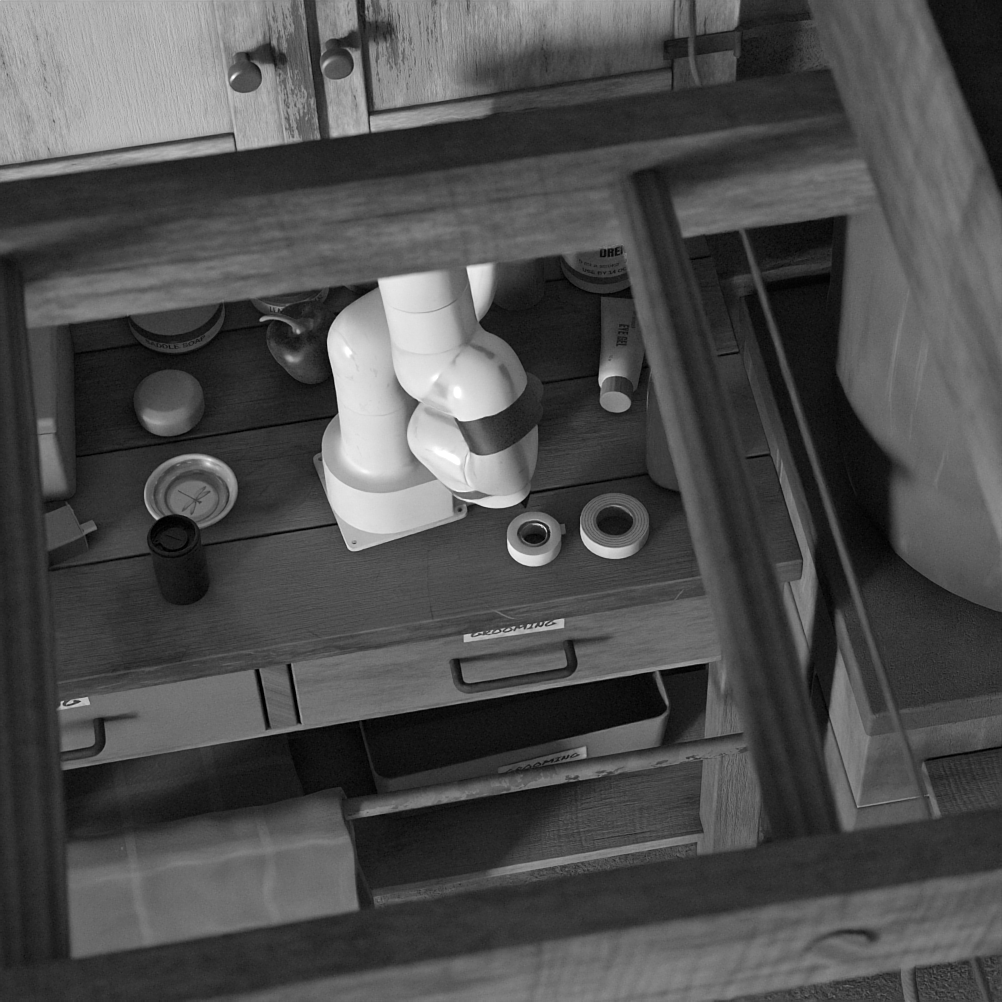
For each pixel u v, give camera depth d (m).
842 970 0.960
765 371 3.098
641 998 0.951
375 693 2.748
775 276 3.174
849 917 0.923
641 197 1.138
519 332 2.841
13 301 1.118
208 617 2.634
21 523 1.047
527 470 2.424
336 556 2.673
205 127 2.434
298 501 2.716
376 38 2.382
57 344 2.680
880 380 2.675
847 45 1.003
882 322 2.610
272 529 2.696
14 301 1.119
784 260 3.154
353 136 1.139
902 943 0.949
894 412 2.685
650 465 2.683
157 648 2.614
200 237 1.139
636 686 3.308
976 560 2.788
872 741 2.899
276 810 2.783
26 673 1.004
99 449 2.764
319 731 3.306
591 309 2.857
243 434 2.770
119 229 1.127
